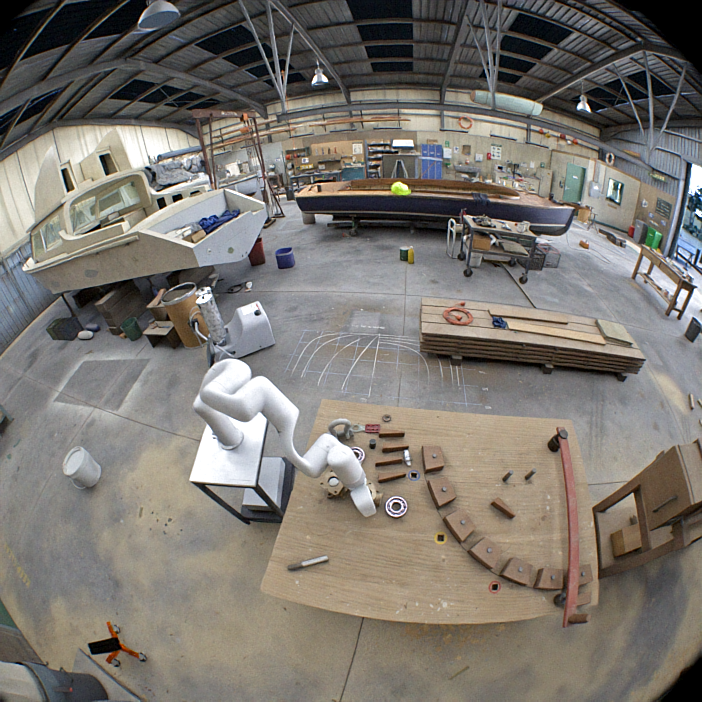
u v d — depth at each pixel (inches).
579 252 170.96
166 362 114.96
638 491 32.04
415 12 107.65
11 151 105.63
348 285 144.09
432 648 36.61
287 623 44.47
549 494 31.24
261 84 281.53
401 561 29.38
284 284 153.29
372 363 100.40
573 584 18.65
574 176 238.44
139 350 125.45
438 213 165.62
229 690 30.56
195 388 100.83
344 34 161.69
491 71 100.10
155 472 75.11
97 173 122.88
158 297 118.50
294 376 99.90
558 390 80.01
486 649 33.16
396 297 131.05
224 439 45.38
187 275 162.22
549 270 145.17
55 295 243.36
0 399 114.13
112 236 103.29
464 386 87.75
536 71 153.21
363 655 37.79
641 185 180.05
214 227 137.75
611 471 54.39
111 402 99.98
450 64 190.75
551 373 85.92
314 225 236.32
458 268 149.74
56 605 36.21
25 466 74.65
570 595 17.78
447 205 156.67
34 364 138.23
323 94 339.00
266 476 62.71
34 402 106.43
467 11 80.05
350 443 43.23
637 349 71.14
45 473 73.01
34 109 81.61
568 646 25.46
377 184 215.21
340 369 99.96
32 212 177.71
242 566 54.87
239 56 186.81
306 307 132.48
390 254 170.11
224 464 44.77
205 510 66.03
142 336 135.04
